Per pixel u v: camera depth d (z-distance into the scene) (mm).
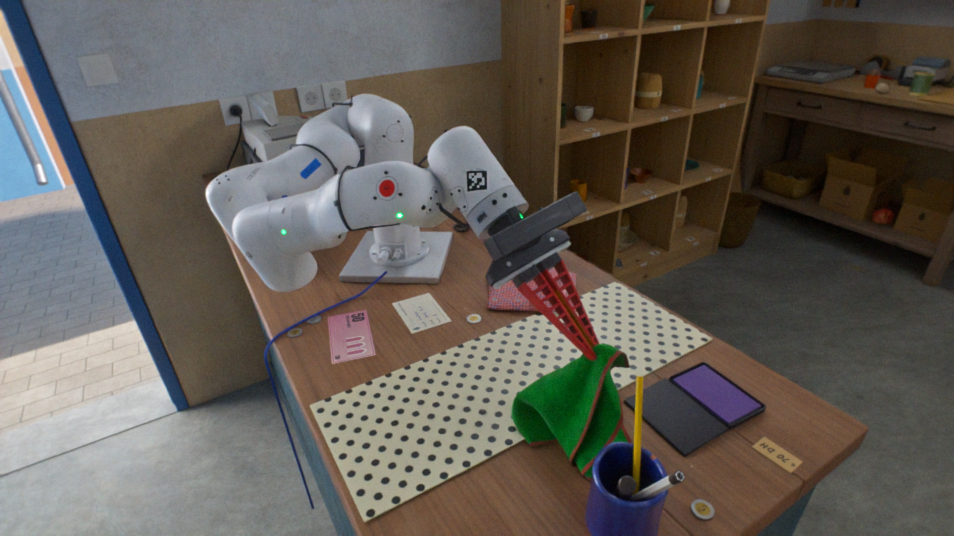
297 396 763
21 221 3803
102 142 1515
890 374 1996
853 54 2978
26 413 2026
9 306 2747
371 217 620
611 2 2008
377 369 804
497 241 552
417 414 714
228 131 1682
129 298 1736
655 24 2058
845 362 2070
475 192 620
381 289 1008
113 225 1626
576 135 2003
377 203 612
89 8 1371
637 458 535
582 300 938
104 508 1633
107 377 2201
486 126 2183
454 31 1935
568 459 631
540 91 1934
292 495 1654
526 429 670
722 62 2498
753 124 3064
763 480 599
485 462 643
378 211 614
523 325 881
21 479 1742
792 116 2857
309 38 1689
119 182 1581
